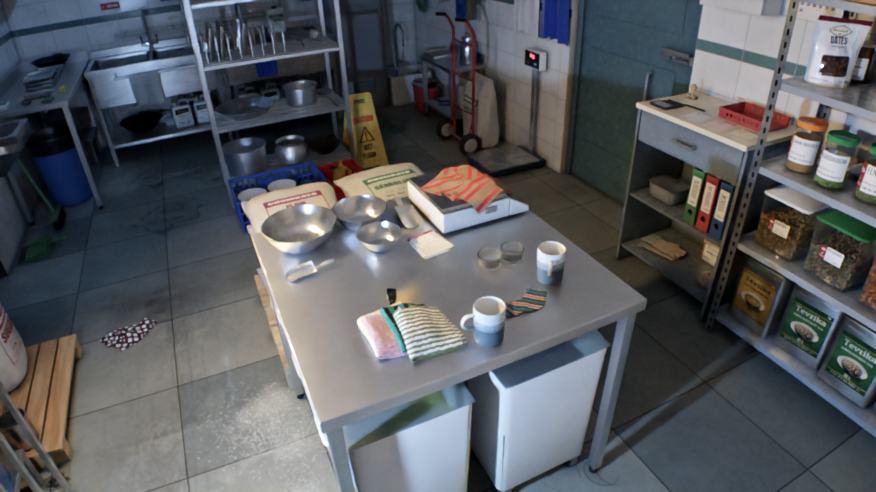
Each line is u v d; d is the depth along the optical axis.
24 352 2.434
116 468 2.101
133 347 2.735
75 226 3.894
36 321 2.935
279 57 3.668
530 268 1.745
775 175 2.130
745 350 2.542
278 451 2.172
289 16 5.509
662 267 2.966
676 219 2.741
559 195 4.005
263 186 4.014
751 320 2.478
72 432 2.258
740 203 2.390
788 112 2.444
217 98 5.584
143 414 2.348
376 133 4.433
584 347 1.860
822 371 2.175
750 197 2.264
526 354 1.452
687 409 2.262
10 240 3.532
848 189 1.988
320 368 1.397
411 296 1.644
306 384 1.350
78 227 3.879
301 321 1.561
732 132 2.359
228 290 3.142
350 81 5.603
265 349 2.701
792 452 2.030
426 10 5.764
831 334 2.133
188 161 4.866
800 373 2.233
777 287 2.302
